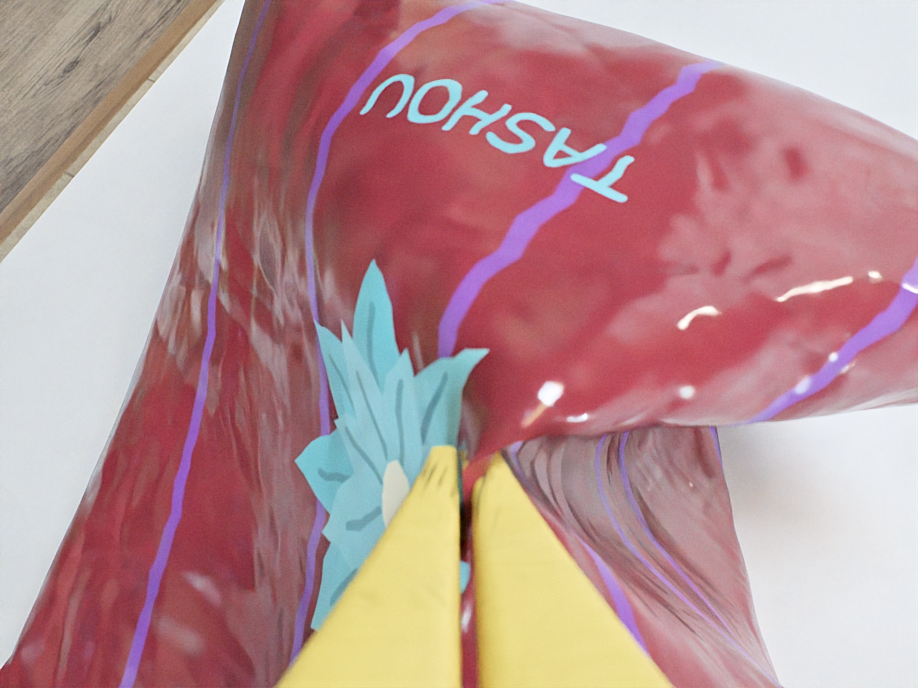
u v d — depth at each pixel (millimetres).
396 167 157
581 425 112
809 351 133
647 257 132
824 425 283
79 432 299
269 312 203
